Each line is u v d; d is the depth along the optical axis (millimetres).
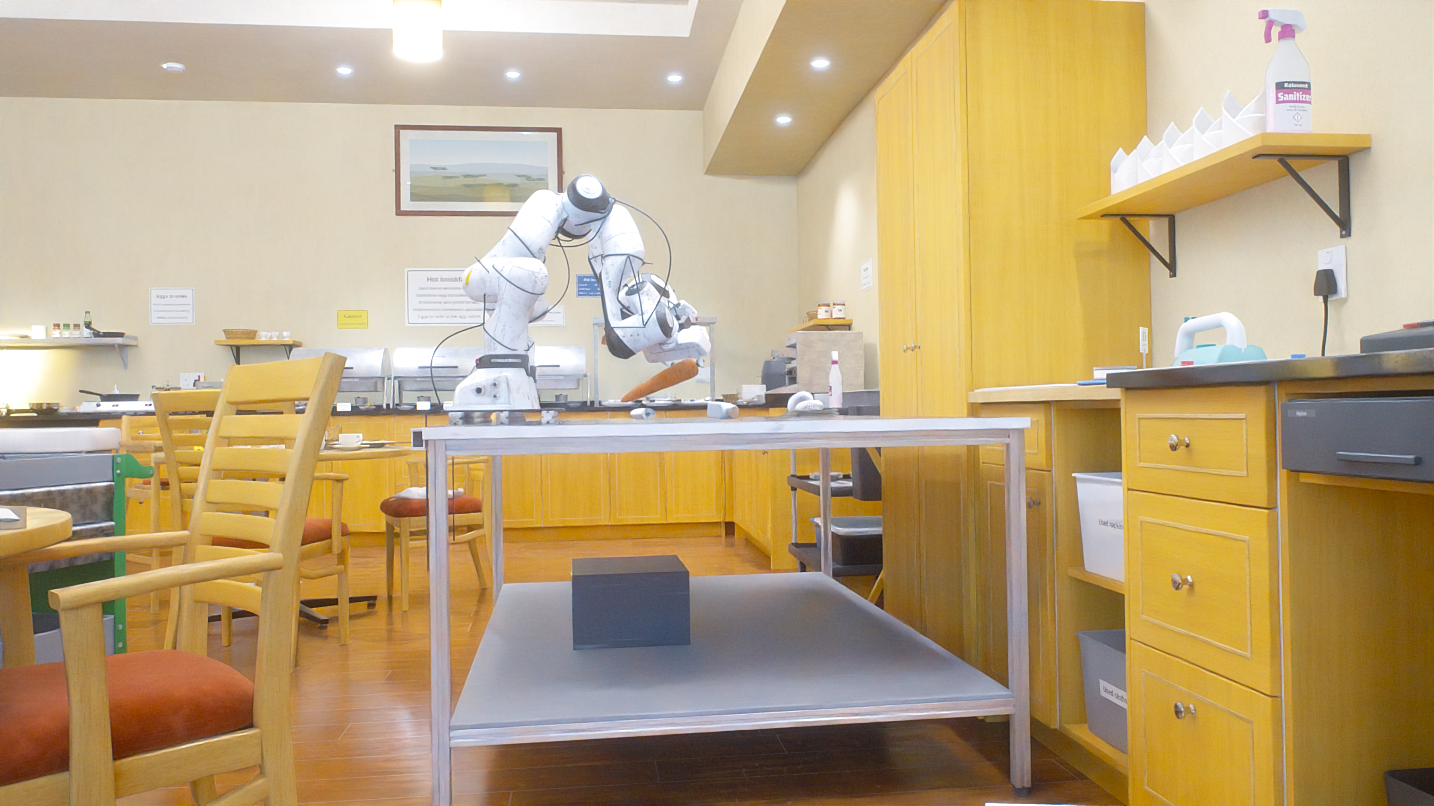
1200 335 2826
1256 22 2571
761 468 6158
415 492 5011
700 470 7404
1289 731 1617
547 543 7179
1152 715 1975
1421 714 1638
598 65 7067
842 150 6758
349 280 7825
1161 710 1943
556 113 8030
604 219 2922
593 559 3192
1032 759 2638
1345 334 2283
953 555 3116
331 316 7806
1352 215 2257
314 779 2575
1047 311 3028
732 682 2516
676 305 3223
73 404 7576
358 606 4910
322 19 6281
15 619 1751
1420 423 1303
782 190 8238
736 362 8174
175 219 7680
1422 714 1639
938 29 3183
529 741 2231
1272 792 1629
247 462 1852
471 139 7939
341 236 7822
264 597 1581
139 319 7640
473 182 7936
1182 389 1860
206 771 1508
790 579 4029
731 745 2786
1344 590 1625
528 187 7986
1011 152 3021
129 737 1445
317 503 7082
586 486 7305
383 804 2402
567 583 4018
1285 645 1624
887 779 2512
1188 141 2625
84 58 6773
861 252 6323
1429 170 2049
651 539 7312
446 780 2206
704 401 7444
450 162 7917
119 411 6998
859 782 2495
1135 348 3059
